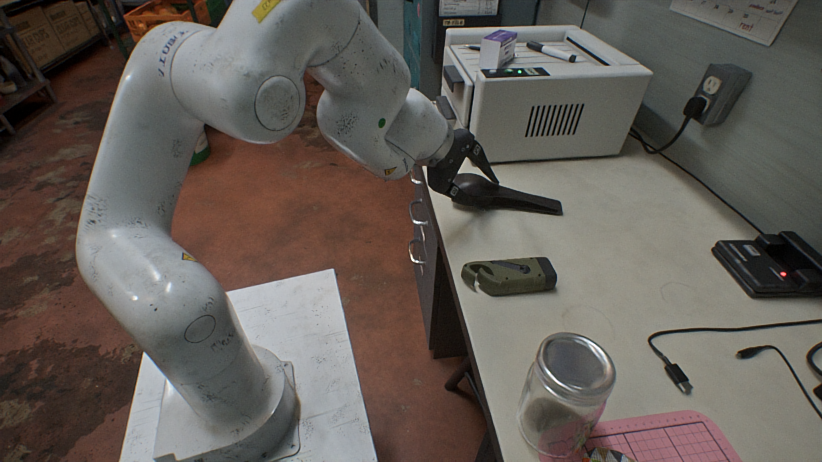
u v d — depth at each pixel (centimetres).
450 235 69.0
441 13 142.5
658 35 92.0
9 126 244.0
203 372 35.4
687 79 84.8
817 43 60.4
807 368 50.2
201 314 31.9
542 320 55.5
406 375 127.4
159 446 40.9
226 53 27.6
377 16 200.9
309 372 55.1
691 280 61.5
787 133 65.6
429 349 127.6
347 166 222.9
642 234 69.6
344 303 149.3
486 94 74.9
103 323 141.6
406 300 150.6
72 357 131.3
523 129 81.1
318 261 166.0
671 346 52.5
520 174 84.0
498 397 47.0
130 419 50.1
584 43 91.1
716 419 45.3
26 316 143.7
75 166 220.7
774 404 46.7
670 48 88.7
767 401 46.9
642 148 92.9
